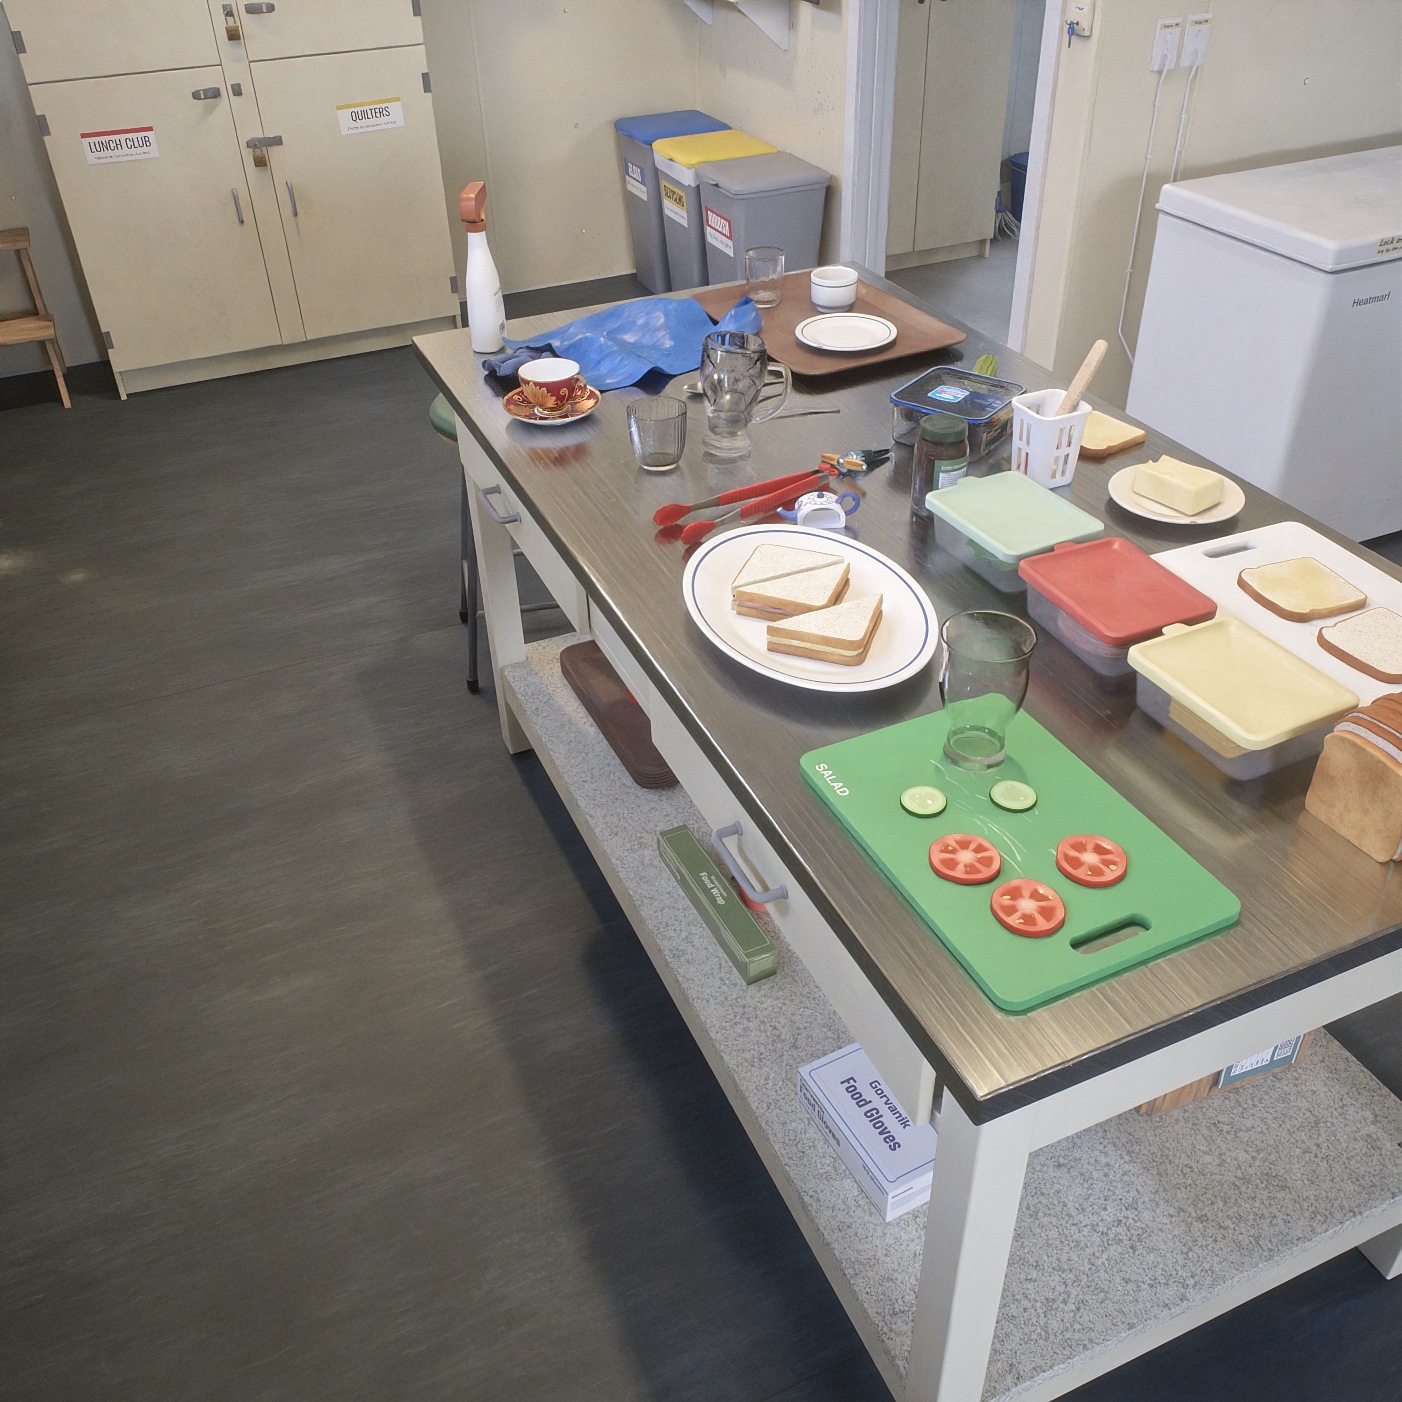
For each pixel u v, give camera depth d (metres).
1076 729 1.350
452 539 3.593
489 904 2.440
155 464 4.038
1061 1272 1.568
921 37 4.804
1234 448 3.187
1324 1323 1.752
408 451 4.063
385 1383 1.722
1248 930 1.116
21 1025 2.235
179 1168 1.997
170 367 4.517
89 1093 2.115
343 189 4.374
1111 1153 1.698
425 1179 1.969
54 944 2.388
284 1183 1.970
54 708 2.994
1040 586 1.460
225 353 4.500
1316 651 1.431
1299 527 1.657
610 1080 2.107
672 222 4.783
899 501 1.770
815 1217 1.636
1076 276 3.419
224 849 2.585
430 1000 2.254
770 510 1.760
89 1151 2.026
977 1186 1.162
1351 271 2.832
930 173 5.113
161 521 3.729
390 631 3.220
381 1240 1.890
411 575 3.440
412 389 4.466
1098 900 1.133
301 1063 2.152
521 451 1.932
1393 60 3.465
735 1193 1.935
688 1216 1.907
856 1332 1.760
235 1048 2.181
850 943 1.142
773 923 2.049
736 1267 1.841
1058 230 3.383
